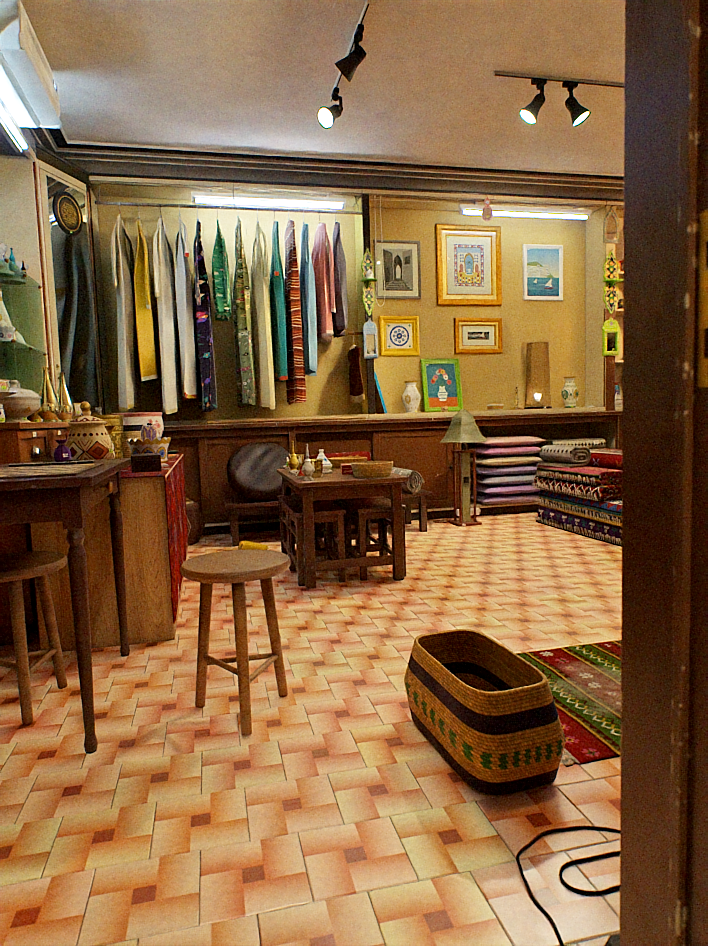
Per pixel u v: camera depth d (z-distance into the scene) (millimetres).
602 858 1229
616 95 4109
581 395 6077
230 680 2134
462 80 3862
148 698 2015
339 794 1466
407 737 1716
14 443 2493
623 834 756
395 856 1254
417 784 1496
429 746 1666
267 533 4901
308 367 4983
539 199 5466
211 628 2680
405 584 3279
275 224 4854
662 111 630
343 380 5544
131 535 2482
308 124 4371
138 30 3268
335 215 5061
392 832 1326
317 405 5511
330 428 5040
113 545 2342
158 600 2526
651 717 695
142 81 3754
